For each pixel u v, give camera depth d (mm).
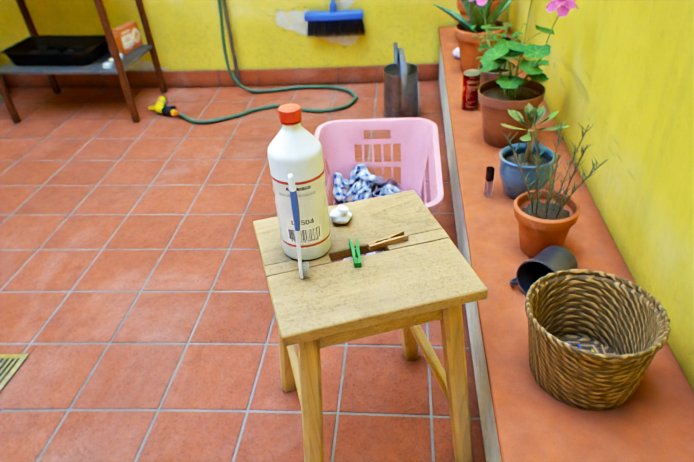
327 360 1383
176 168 2255
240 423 1254
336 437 1210
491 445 1058
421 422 1225
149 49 2779
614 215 1288
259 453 1191
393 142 1929
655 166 1084
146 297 1623
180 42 2873
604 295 992
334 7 2653
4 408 1342
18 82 3066
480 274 1220
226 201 2026
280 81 2926
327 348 1415
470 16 2054
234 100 2804
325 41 2804
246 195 2052
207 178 2177
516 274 1150
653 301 926
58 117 2735
